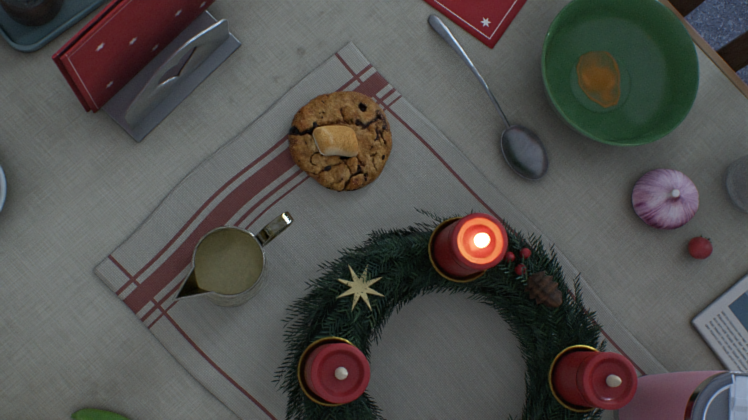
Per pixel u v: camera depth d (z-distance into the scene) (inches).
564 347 33.10
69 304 33.37
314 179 35.15
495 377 35.05
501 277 33.41
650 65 37.02
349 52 36.02
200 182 34.52
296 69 35.72
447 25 36.81
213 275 33.62
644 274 36.50
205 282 33.55
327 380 28.82
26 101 34.15
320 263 34.74
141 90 31.92
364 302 32.06
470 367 34.98
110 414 32.71
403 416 34.38
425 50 36.54
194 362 33.60
